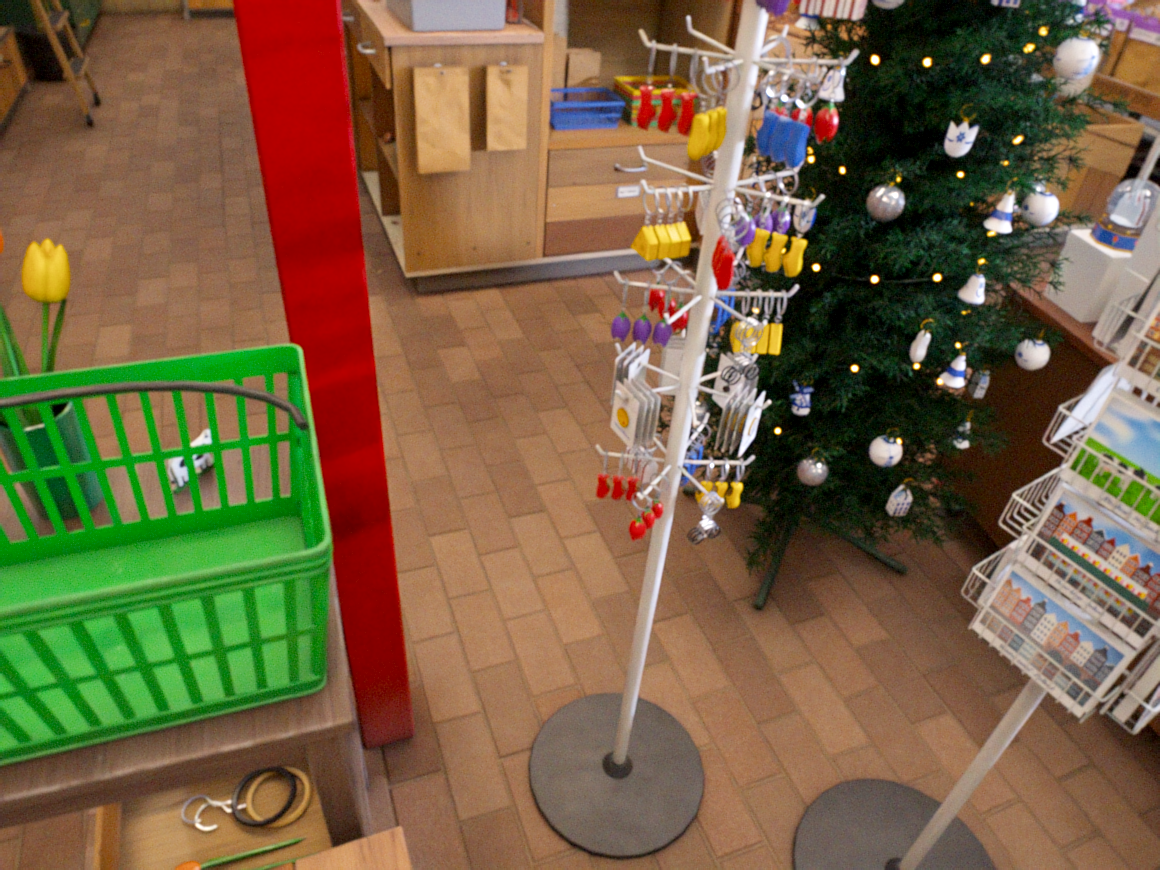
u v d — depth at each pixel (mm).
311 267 928
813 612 1899
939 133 1436
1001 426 1898
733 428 973
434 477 2182
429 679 1682
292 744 713
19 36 4553
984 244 1443
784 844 1457
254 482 955
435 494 2128
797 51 2657
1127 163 3556
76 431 848
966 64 1230
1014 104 1237
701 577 1962
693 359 955
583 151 2797
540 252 2985
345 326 989
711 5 2799
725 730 1636
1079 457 803
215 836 1180
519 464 2248
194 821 1186
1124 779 1600
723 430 986
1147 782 1597
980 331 1484
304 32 780
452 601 1850
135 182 3608
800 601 1924
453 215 2771
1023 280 1404
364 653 1370
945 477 1769
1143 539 787
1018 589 920
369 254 3193
